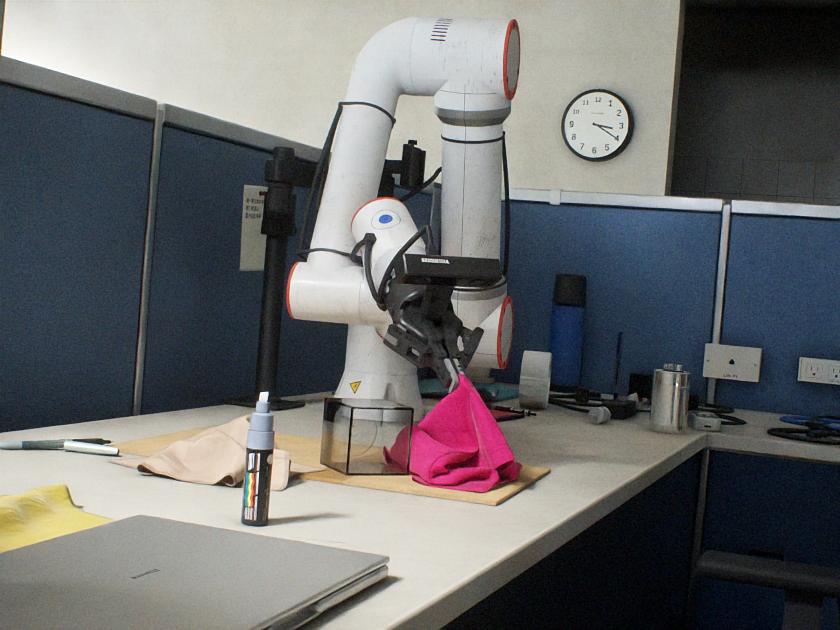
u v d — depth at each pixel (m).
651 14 4.412
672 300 2.694
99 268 1.683
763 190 6.690
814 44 6.590
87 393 1.682
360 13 4.852
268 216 1.875
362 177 1.671
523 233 2.825
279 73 4.989
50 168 1.567
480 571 0.936
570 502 1.275
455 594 0.876
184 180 1.864
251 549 0.868
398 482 1.288
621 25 4.454
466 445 1.354
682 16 4.442
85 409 1.681
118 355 1.743
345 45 4.876
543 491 1.332
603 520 2.750
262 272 2.120
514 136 4.607
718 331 2.654
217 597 0.735
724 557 1.458
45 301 1.581
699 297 2.672
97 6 5.336
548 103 4.557
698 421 2.099
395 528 1.071
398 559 0.953
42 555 0.798
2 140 1.477
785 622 1.428
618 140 4.425
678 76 4.462
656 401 2.021
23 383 1.553
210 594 0.740
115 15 5.299
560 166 4.538
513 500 1.260
